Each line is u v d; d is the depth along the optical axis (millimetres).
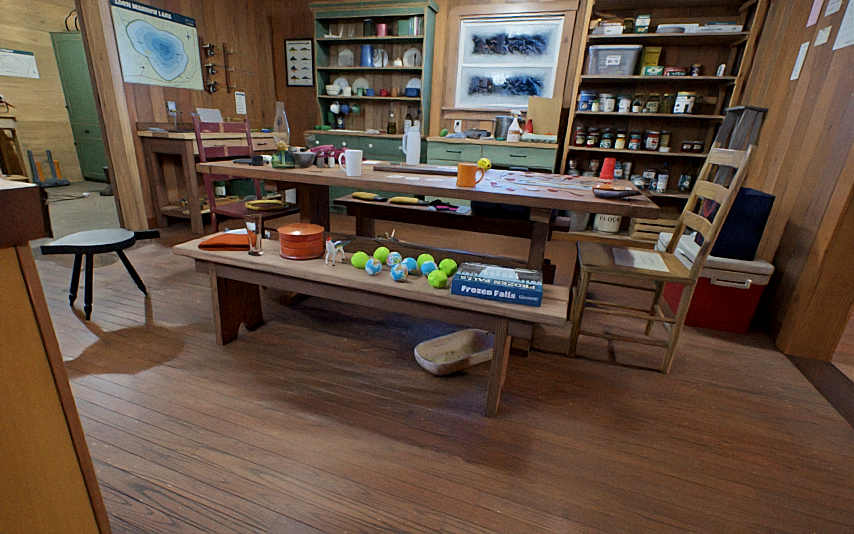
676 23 3462
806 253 2043
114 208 4436
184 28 3712
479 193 1645
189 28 3759
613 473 1291
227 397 1557
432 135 4485
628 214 1482
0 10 4886
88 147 5763
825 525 1149
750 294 2161
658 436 1458
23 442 447
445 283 1467
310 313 2257
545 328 2209
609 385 1738
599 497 1205
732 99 3182
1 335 413
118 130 3338
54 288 2421
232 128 2663
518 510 1152
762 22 3033
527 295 1358
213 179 2558
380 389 1644
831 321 1950
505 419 1508
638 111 3657
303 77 4791
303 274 1602
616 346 2058
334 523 1091
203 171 2095
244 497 1153
